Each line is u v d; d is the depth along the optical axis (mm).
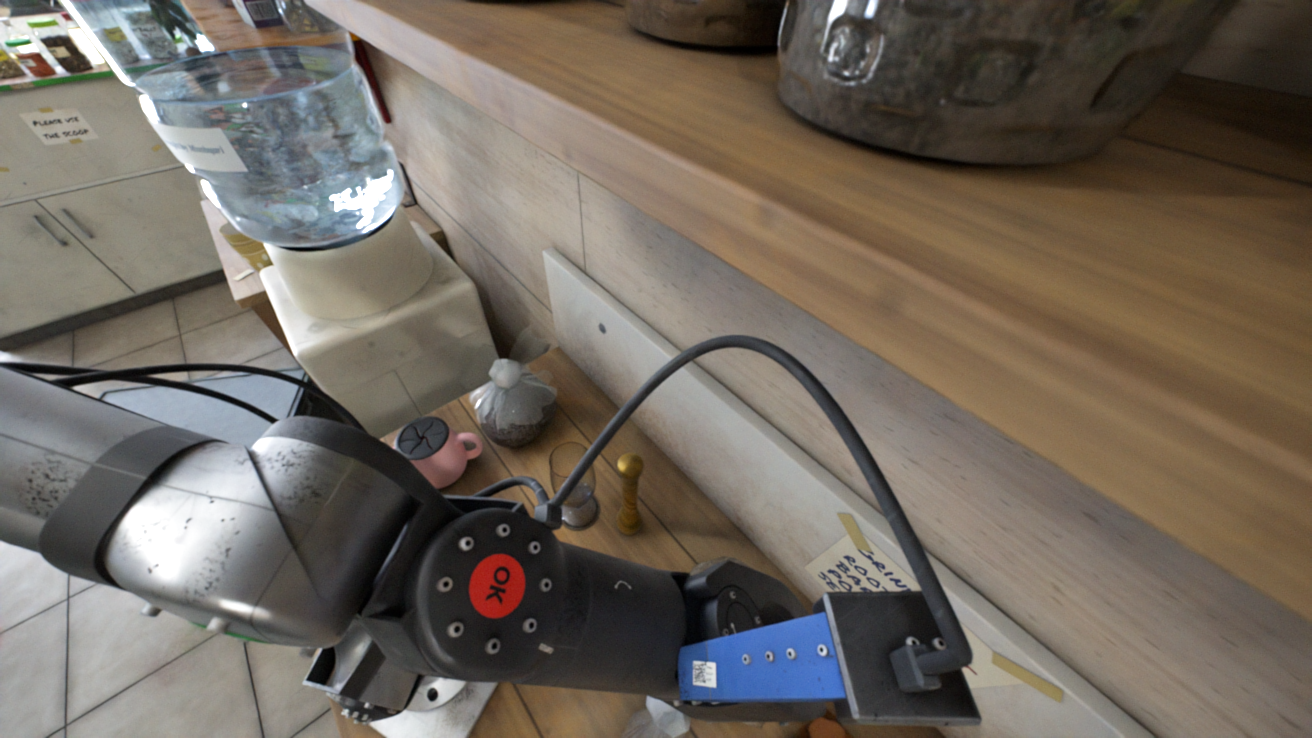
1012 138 93
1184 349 64
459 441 586
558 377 749
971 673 366
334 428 164
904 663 146
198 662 1231
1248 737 246
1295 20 139
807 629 175
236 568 131
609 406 709
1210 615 233
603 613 203
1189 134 118
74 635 1270
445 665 155
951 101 90
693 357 188
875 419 343
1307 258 80
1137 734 286
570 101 130
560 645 189
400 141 1044
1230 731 252
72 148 1749
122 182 1887
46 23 1559
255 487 144
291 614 135
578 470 204
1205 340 65
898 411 323
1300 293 73
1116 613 270
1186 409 57
